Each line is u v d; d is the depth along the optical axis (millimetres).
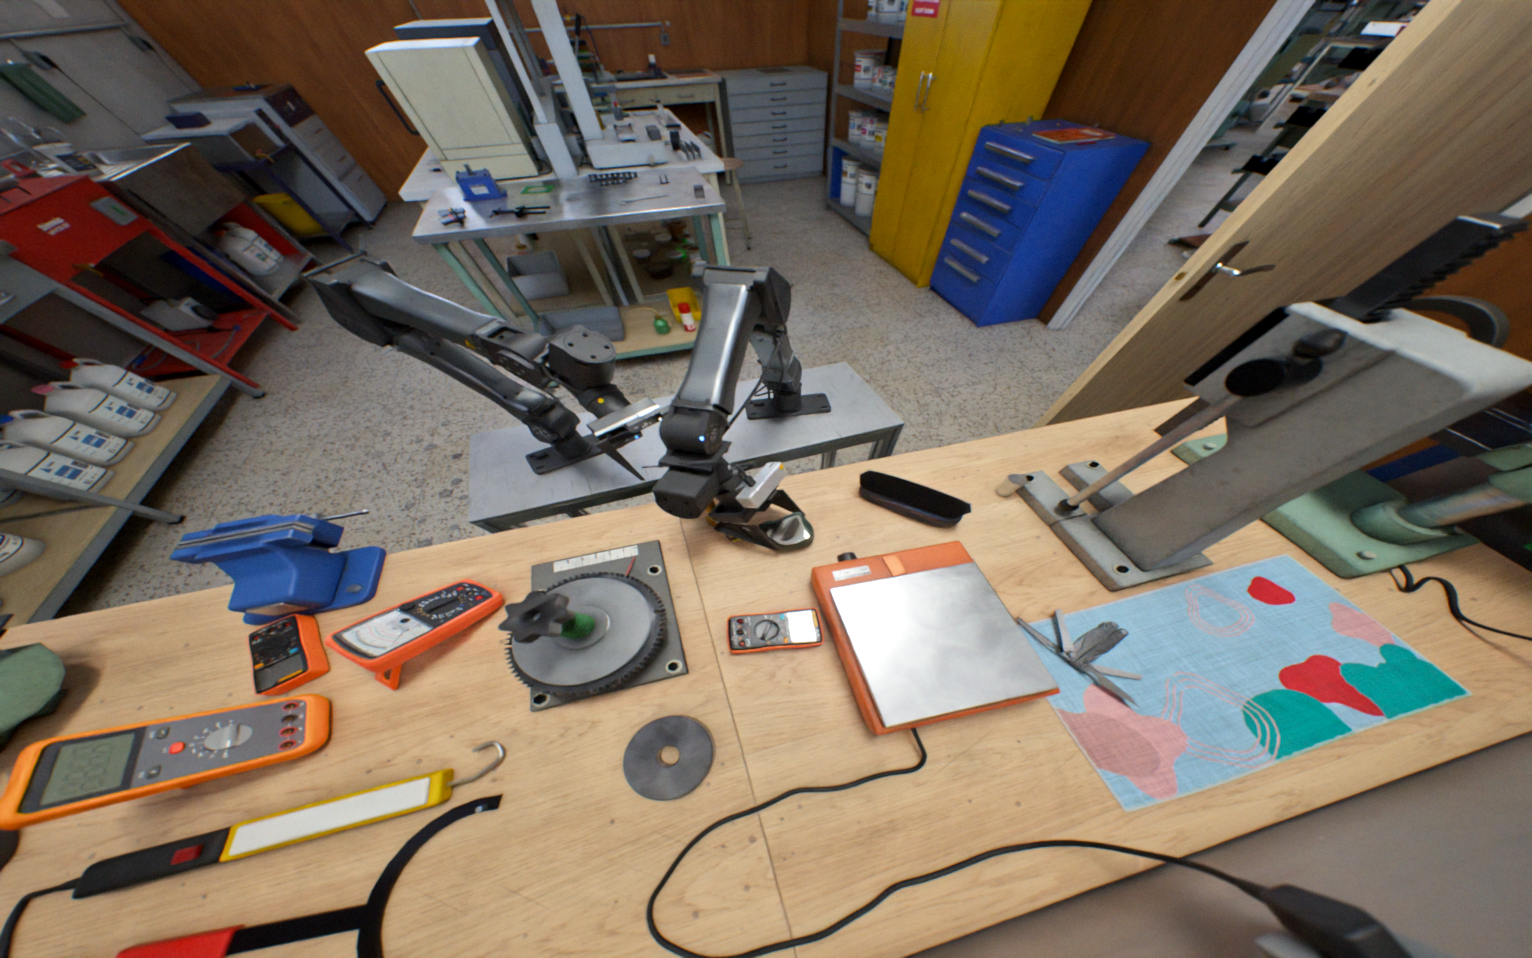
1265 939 252
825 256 3249
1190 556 550
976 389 2190
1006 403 2115
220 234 2609
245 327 2421
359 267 489
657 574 598
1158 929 332
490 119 1650
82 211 1848
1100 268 2153
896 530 651
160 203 2162
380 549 636
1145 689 500
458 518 1734
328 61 3358
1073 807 433
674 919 388
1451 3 568
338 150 3667
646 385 2271
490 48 1982
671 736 464
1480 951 254
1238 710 484
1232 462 423
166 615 588
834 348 2455
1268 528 639
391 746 481
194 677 534
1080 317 2612
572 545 646
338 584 598
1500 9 590
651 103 3663
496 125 1670
